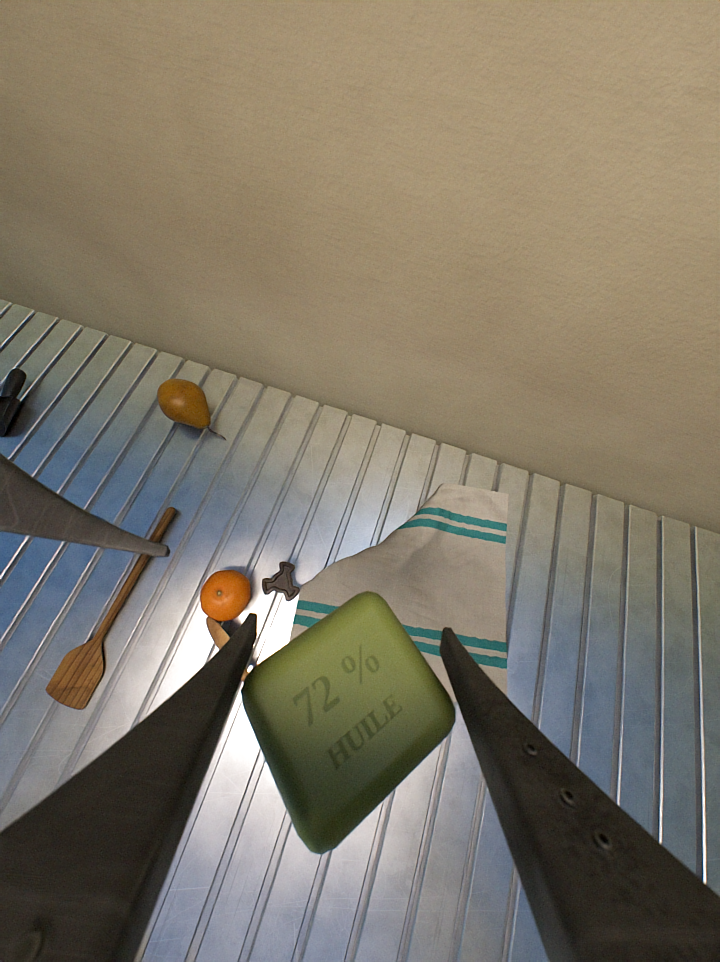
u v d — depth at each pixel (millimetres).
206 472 471
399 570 404
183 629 411
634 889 61
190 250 531
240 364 809
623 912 58
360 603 129
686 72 220
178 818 72
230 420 502
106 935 52
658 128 247
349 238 417
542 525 464
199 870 324
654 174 269
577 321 407
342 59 275
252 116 335
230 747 361
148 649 391
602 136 261
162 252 558
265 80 305
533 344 460
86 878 57
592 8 211
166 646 393
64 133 424
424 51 255
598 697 392
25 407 496
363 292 485
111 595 410
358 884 326
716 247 296
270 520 463
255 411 509
